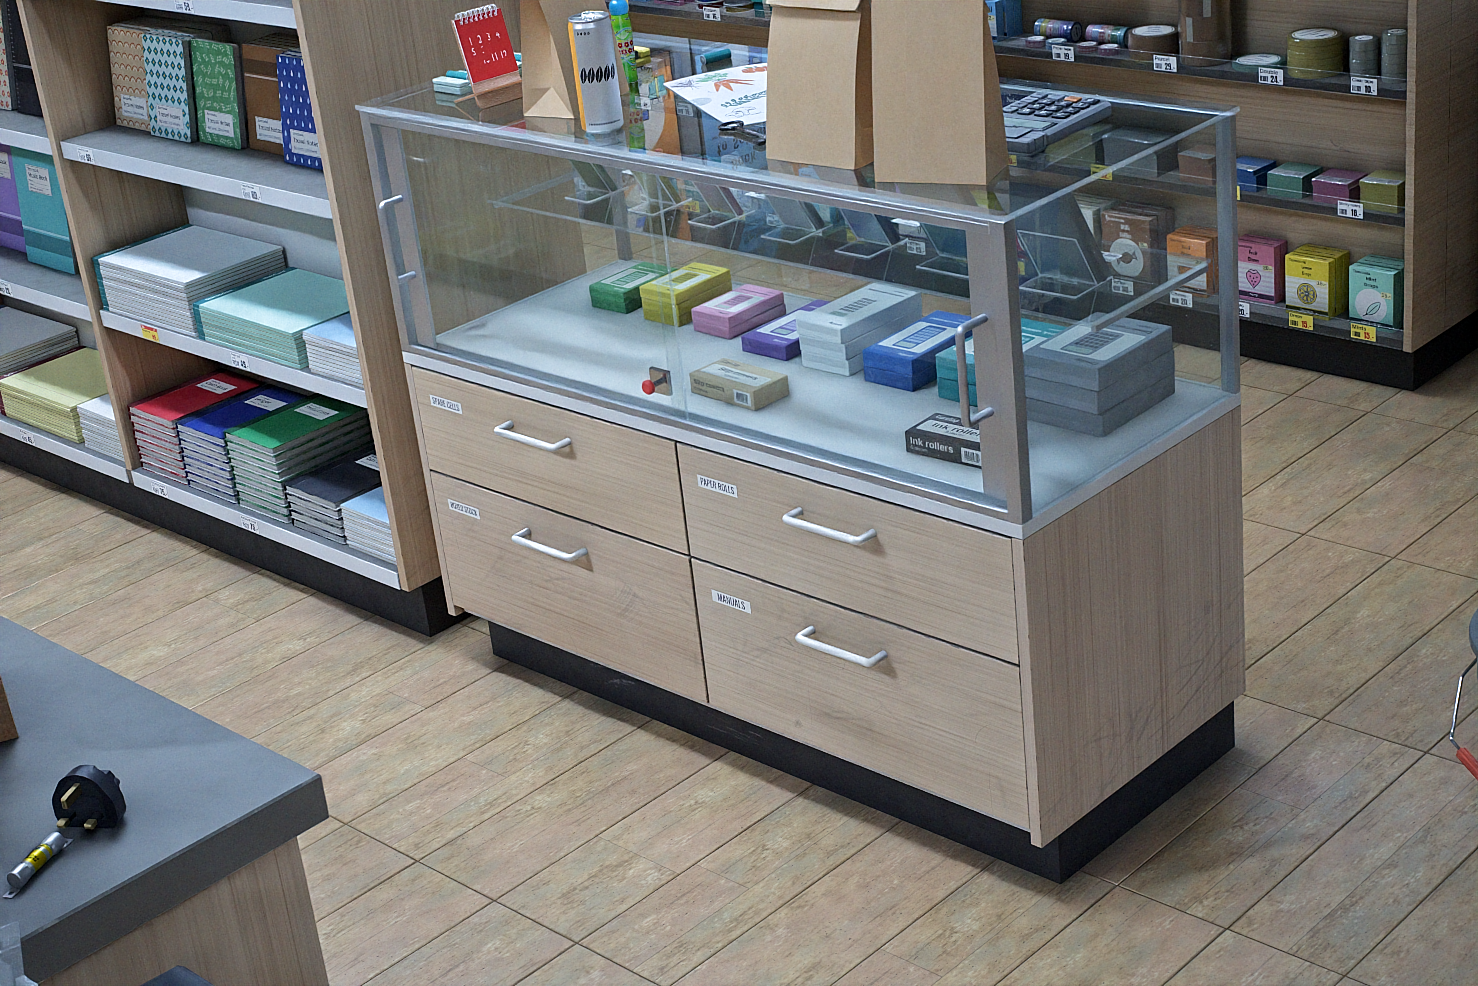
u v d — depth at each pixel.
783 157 2.883
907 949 2.939
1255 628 3.608
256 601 4.074
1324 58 4.234
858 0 2.760
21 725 1.833
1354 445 4.192
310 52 3.423
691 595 3.259
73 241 4.152
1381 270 4.326
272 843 1.695
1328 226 4.461
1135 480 2.915
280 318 3.849
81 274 4.177
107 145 4.008
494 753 3.500
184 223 4.293
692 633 3.290
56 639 4.019
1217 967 2.838
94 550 4.350
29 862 1.619
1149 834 3.119
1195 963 2.850
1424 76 4.109
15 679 1.908
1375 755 3.239
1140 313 4.775
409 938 3.076
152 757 1.764
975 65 2.667
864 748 3.116
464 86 3.368
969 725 2.950
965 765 2.984
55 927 1.572
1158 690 3.068
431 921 3.108
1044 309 4.954
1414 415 4.285
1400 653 3.492
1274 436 4.264
